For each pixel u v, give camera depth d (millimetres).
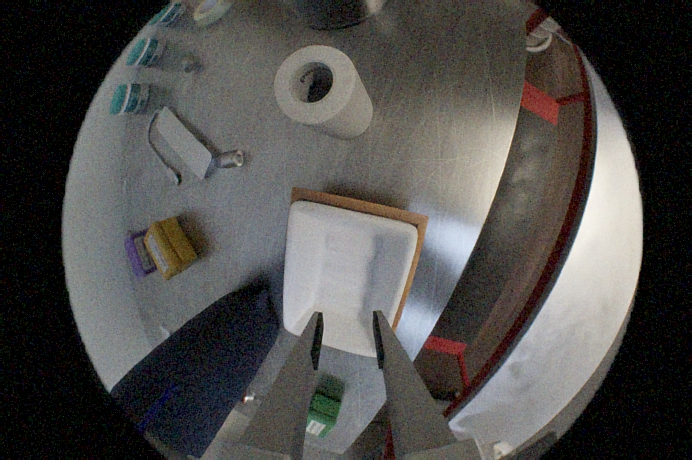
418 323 208
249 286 238
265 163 194
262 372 283
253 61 168
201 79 182
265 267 225
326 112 101
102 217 243
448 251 183
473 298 818
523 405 282
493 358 296
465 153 159
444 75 145
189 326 159
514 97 136
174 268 208
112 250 281
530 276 977
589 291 206
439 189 171
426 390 66
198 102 190
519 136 624
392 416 64
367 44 149
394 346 90
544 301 229
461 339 879
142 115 211
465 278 803
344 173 183
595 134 156
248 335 186
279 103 104
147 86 192
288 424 53
